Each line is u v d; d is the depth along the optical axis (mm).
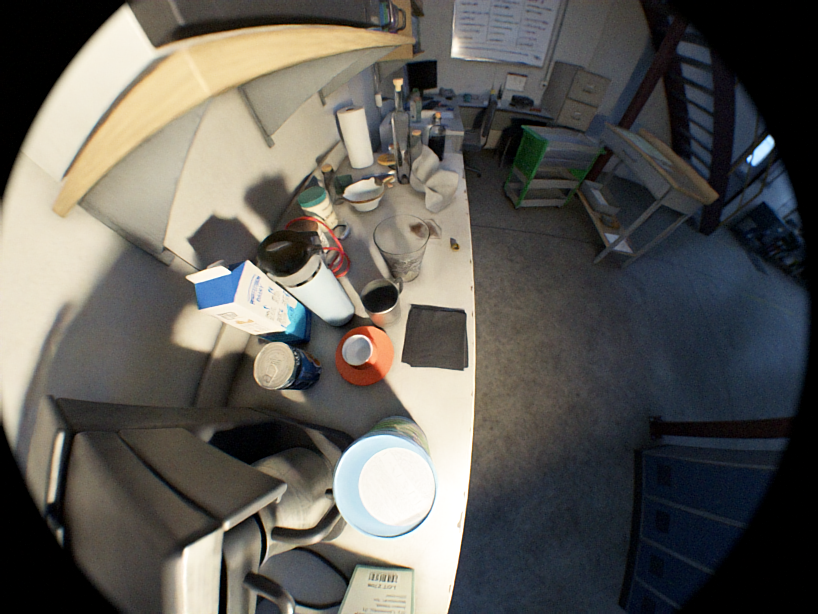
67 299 112
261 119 362
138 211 141
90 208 120
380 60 918
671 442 805
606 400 1042
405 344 420
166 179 110
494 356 1265
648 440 861
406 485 187
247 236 437
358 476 194
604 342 1215
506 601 588
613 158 2043
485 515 860
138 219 154
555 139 1286
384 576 216
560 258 1574
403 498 180
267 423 310
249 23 57
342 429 356
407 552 250
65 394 102
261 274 298
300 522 177
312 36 76
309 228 469
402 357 409
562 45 1116
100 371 154
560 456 947
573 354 1210
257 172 421
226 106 278
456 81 1810
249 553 87
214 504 80
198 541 51
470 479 962
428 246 538
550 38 1091
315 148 636
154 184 112
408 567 236
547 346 1256
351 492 186
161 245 209
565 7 758
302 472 229
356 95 838
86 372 134
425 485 185
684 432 652
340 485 189
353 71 490
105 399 157
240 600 62
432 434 342
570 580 575
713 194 561
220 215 351
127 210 138
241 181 382
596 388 1088
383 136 1081
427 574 228
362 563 242
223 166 325
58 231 90
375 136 1255
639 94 811
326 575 230
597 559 599
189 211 281
